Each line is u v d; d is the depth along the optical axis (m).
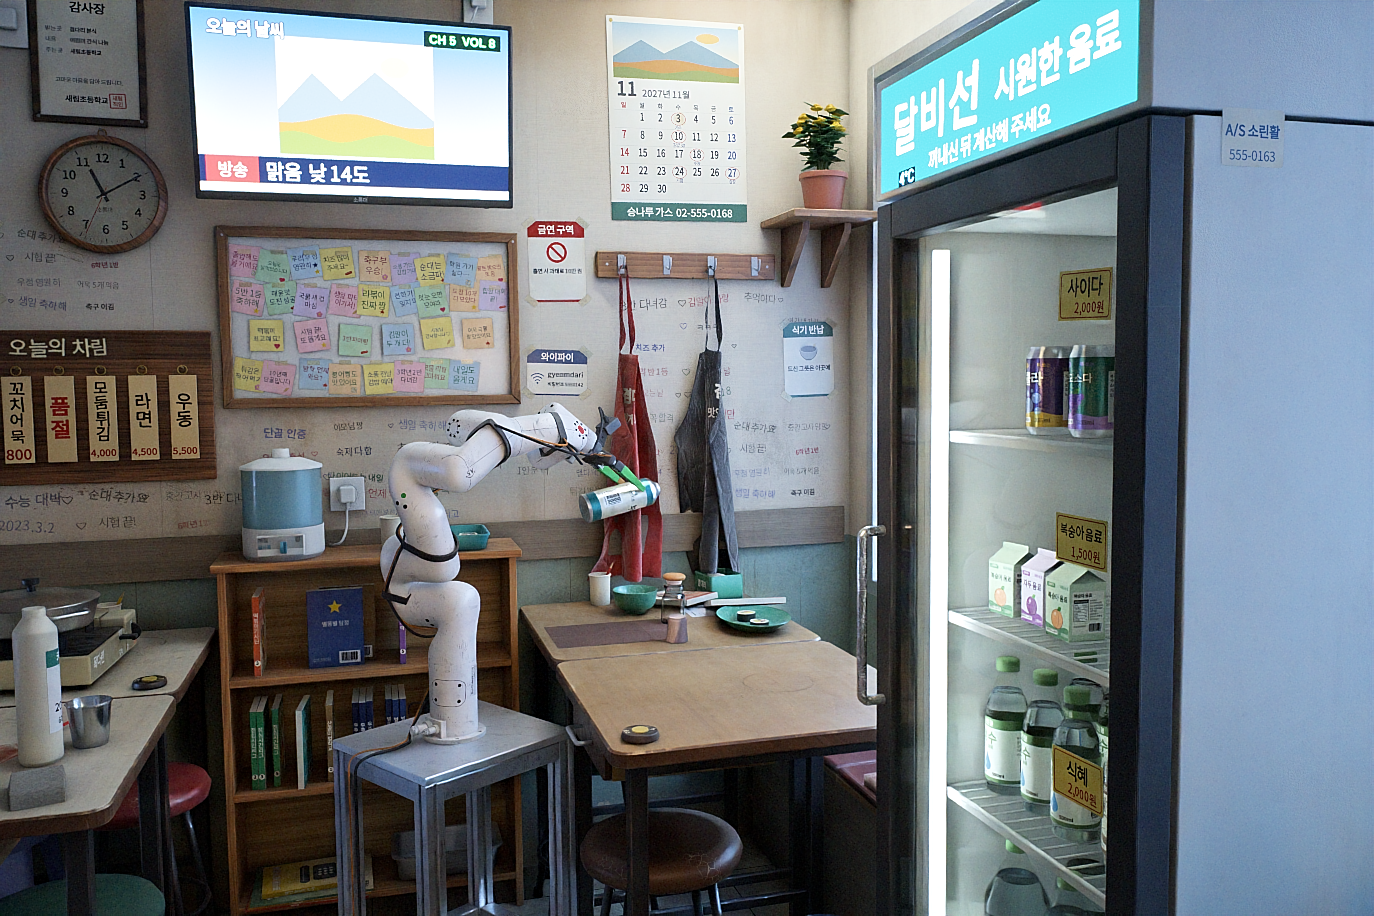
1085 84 1.148
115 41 2.518
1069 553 1.214
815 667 2.209
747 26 2.937
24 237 2.499
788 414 3.043
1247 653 1.130
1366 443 1.155
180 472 2.609
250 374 2.640
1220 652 1.120
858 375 3.028
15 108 2.477
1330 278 1.128
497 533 2.829
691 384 2.959
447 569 2.100
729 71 2.929
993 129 1.319
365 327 2.703
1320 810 1.170
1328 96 1.112
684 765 1.790
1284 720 1.149
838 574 3.117
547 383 2.850
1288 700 1.149
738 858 1.995
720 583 2.850
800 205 3.012
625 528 2.908
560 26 2.800
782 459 3.047
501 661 2.649
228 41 2.442
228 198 2.509
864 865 2.357
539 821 2.830
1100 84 1.125
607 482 2.864
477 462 2.038
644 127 2.875
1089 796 1.192
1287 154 1.103
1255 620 1.130
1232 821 1.139
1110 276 1.133
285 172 2.529
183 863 2.604
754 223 2.979
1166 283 1.075
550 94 2.805
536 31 2.785
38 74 2.476
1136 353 1.085
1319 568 1.148
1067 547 1.217
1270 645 1.137
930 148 1.467
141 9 2.523
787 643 2.410
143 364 2.571
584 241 2.853
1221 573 1.114
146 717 1.928
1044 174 1.224
